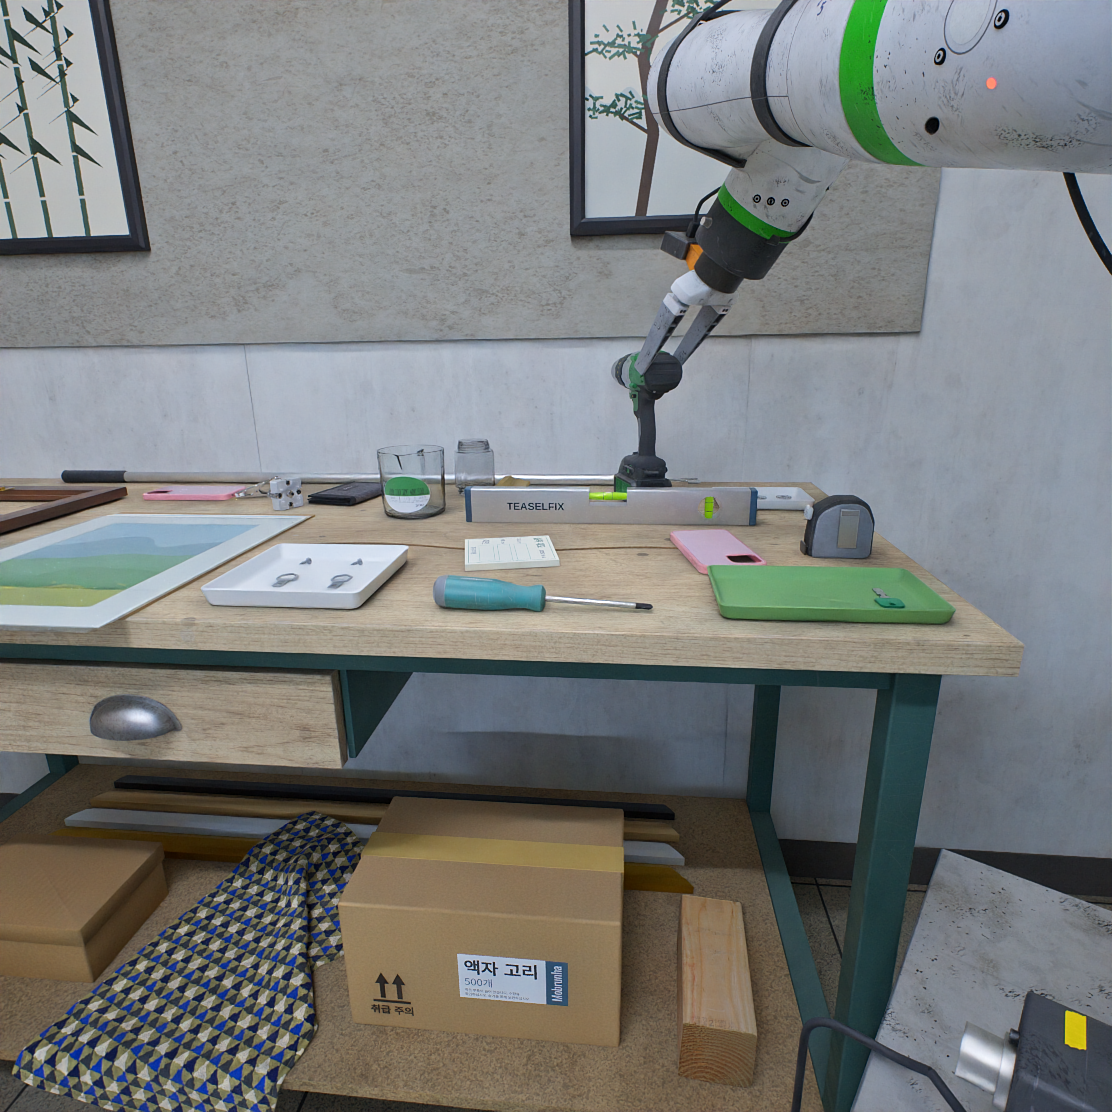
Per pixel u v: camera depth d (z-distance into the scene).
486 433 1.274
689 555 0.781
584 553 0.824
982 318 1.131
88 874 1.064
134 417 1.339
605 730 1.425
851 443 1.210
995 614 1.269
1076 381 1.143
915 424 1.189
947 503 1.221
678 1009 0.916
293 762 0.724
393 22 1.091
